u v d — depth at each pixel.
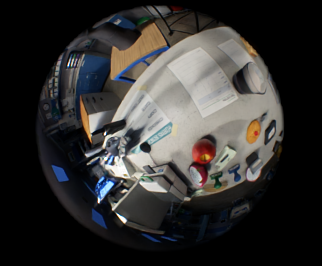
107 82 1.329
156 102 0.236
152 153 0.320
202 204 1.403
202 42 0.088
